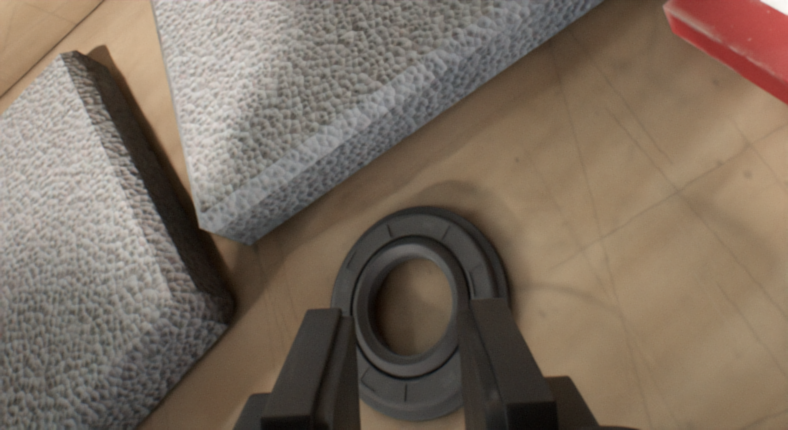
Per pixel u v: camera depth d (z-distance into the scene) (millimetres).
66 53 244
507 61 174
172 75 208
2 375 183
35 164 219
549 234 155
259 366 173
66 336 179
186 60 208
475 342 92
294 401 74
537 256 153
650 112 157
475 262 154
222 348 181
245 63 196
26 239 204
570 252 151
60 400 170
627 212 149
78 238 194
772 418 121
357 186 185
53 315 184
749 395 124
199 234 203
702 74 155
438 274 162
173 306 168
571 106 167
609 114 161
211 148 186
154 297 171
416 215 166
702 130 150
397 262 165
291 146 173
